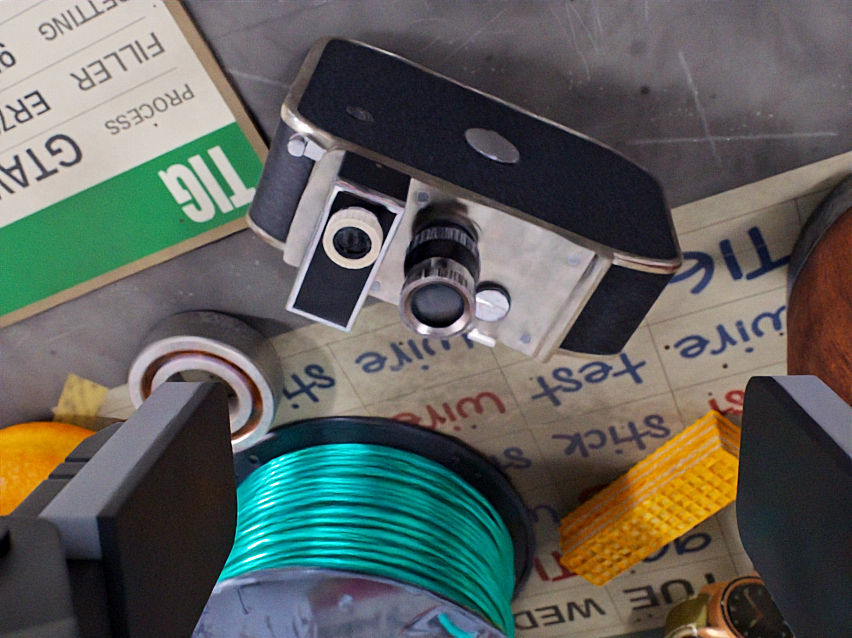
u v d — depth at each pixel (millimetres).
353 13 301
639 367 376
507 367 382
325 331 379
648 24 296
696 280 350
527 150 290
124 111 326
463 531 391
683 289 353
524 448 408
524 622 481
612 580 456
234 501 116
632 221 281
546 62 306
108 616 79
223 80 316
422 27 302
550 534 440
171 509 91
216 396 109
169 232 355
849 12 288
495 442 408
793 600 95
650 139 319
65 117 329
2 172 345
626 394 385
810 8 289
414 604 342
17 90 325
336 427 407
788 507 96
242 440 392
